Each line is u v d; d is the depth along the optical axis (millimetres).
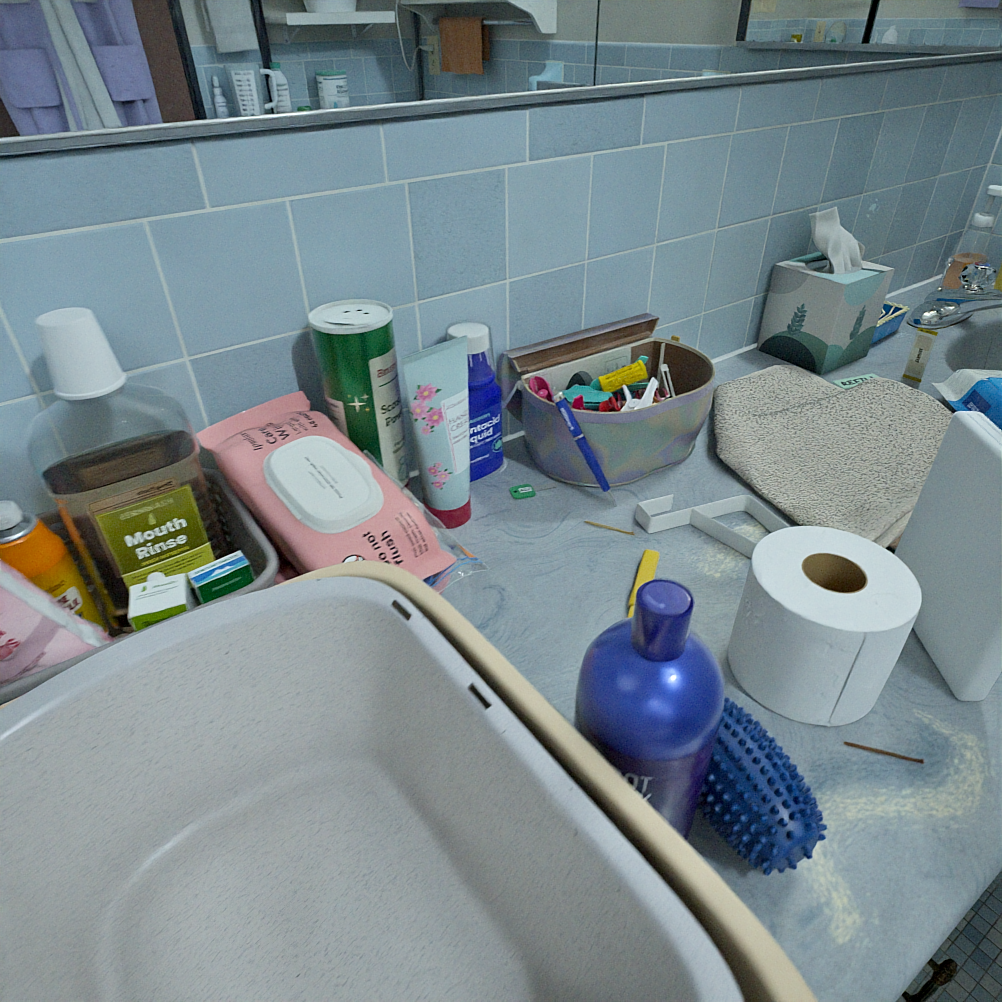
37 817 348
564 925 312
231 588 515
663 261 838
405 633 396
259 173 530
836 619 439
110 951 355
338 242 592
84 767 365
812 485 700
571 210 721
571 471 729
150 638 387
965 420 498
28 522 500
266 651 412
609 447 697
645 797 352
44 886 342
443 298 681
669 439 727
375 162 578
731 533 644
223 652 401
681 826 381
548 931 323
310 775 436
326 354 571
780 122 841
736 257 916
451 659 371
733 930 266
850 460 704
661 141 747
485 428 723
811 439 738
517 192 672
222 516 653
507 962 348
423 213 625
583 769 325
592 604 594
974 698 500
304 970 348
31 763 347
